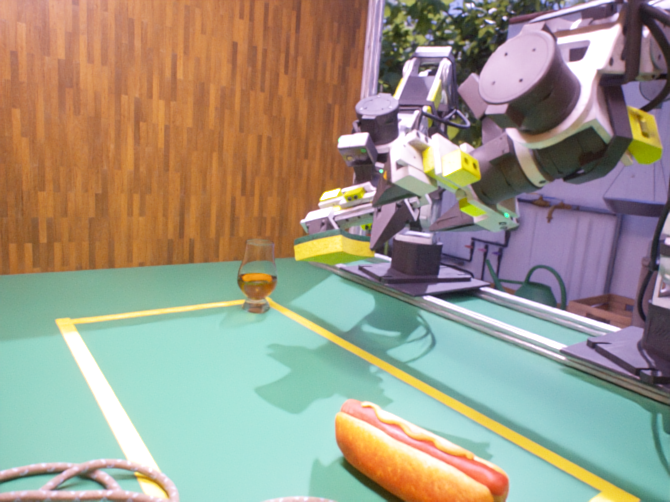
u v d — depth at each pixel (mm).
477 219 543
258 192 1176
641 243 2269
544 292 2272
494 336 798
